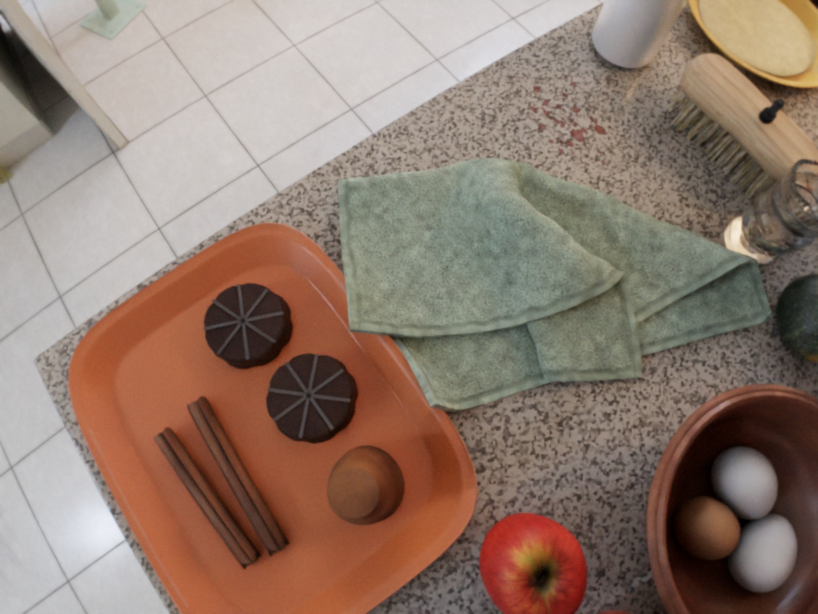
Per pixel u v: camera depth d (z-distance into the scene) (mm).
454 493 318
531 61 444
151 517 310
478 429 345
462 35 1613
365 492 254
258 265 372
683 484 324
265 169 1437
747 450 303
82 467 1174
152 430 334
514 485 334
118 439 328
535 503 331
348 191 385
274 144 1464
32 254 1340
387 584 298
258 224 366
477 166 386
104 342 341
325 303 365
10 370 1238
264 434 336
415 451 336
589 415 350
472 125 420
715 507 291
